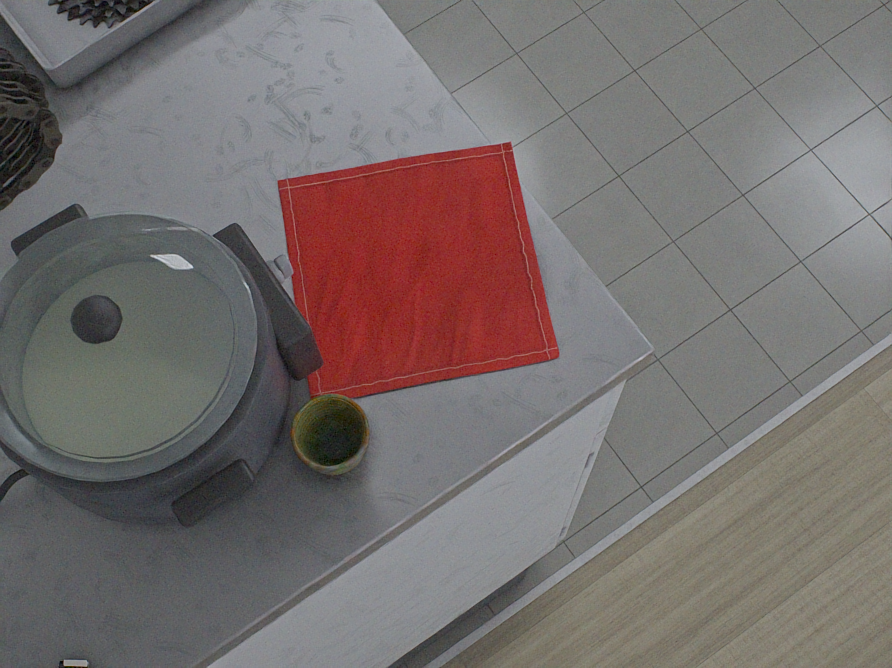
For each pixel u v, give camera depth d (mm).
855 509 1814
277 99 1046
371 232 998
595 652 1748
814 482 1829
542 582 1781
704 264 1955
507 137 2044
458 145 1027
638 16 2124
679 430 1858
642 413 1869
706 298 1934
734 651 1745
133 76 1057
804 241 1965
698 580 1781
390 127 1034
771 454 1846
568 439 1050
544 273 984
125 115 1044
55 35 1069
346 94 1047
